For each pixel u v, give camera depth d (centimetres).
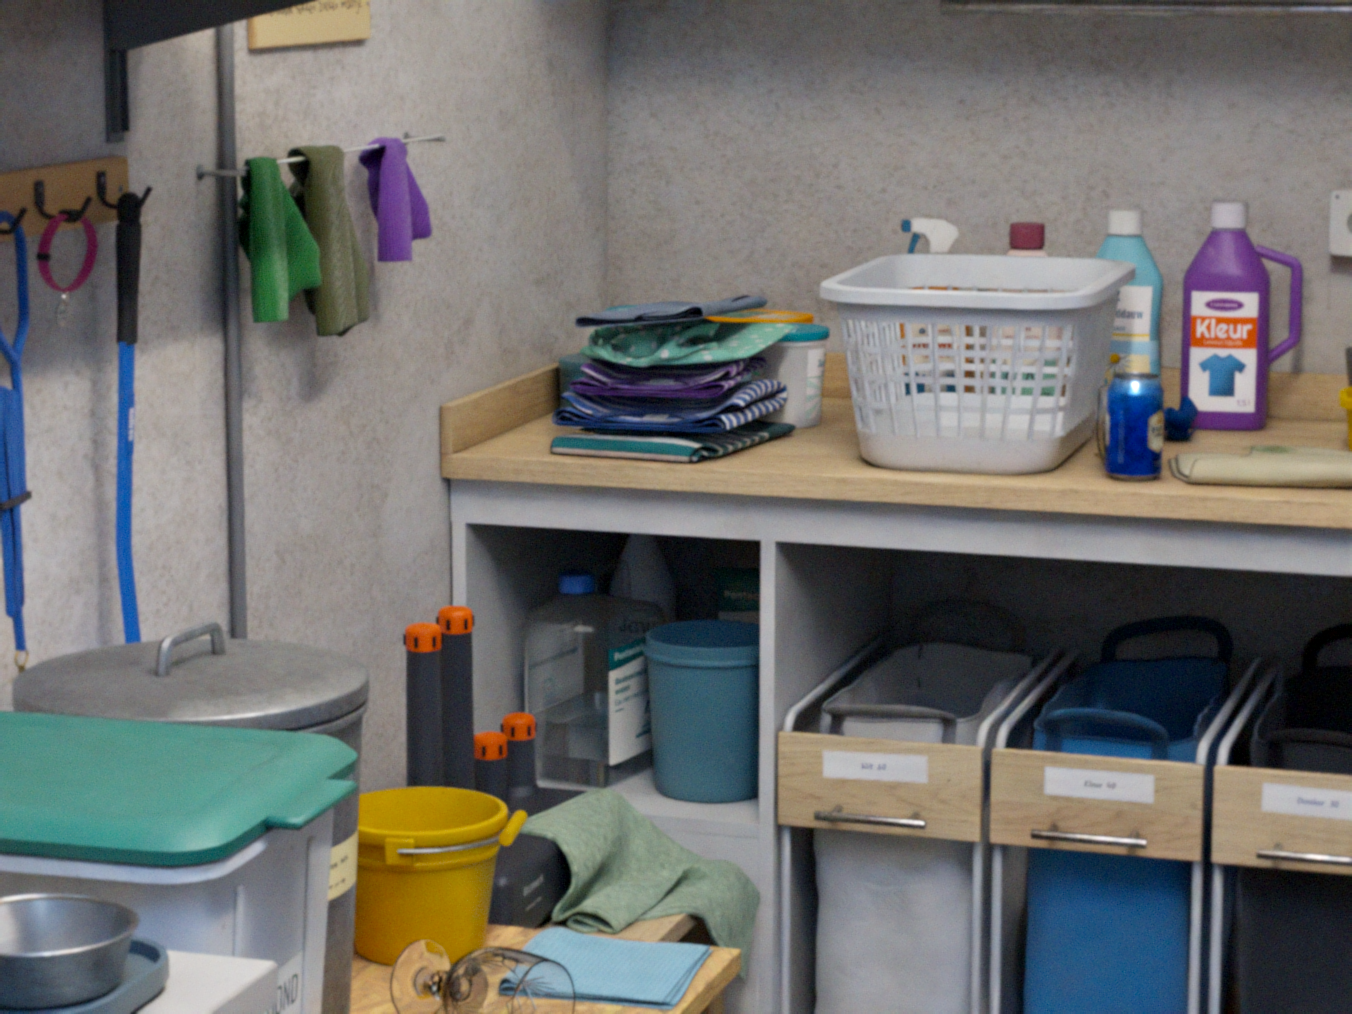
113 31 313.6
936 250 429.0
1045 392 428.2
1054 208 438.8
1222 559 377.7
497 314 418.7
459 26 400.9
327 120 364.7
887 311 384.2
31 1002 202.1
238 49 342.0
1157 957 393.3
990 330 381.2
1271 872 387.5
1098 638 446.8
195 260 335.0
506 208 419.7
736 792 409.8
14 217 288.0
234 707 264.9
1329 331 430.5
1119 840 382.3
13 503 290.2
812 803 397.7
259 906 235.9
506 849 365.6
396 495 389.8
